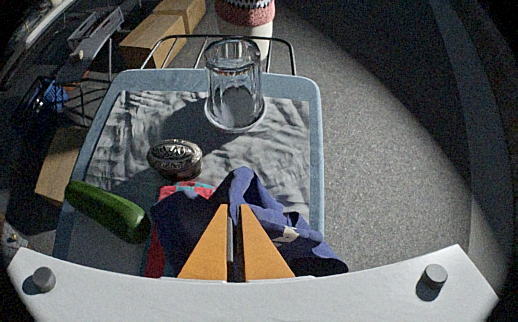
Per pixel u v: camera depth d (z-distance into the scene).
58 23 2.413
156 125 0.353
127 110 0.366
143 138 0.342
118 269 0.254
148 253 0.235
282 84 0.399
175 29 1.556
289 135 0.353
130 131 0.347
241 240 0.085
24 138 1.301
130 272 0.255
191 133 0.348
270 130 0.355
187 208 0.204
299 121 0.365
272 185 0.317
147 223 0.248
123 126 0.351
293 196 0.311
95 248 0.263
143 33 1.461
